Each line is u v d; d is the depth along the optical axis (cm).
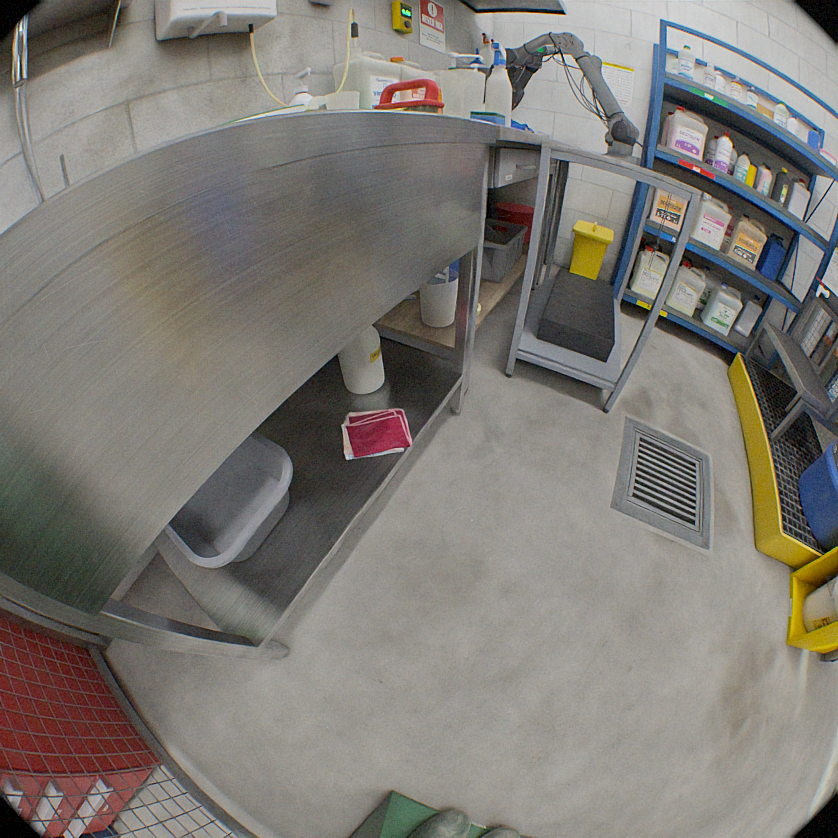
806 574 48.0
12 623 23.0
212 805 25.0
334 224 29.5
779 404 93.8
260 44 36.5
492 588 74.9
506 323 152.2
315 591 74.9
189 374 22.4
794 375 68.9
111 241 12.1
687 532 77.6
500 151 64.3
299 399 93.1
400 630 68.6
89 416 15.0
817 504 50.3
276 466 70.3
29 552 10.3
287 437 83.7
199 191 15.6
